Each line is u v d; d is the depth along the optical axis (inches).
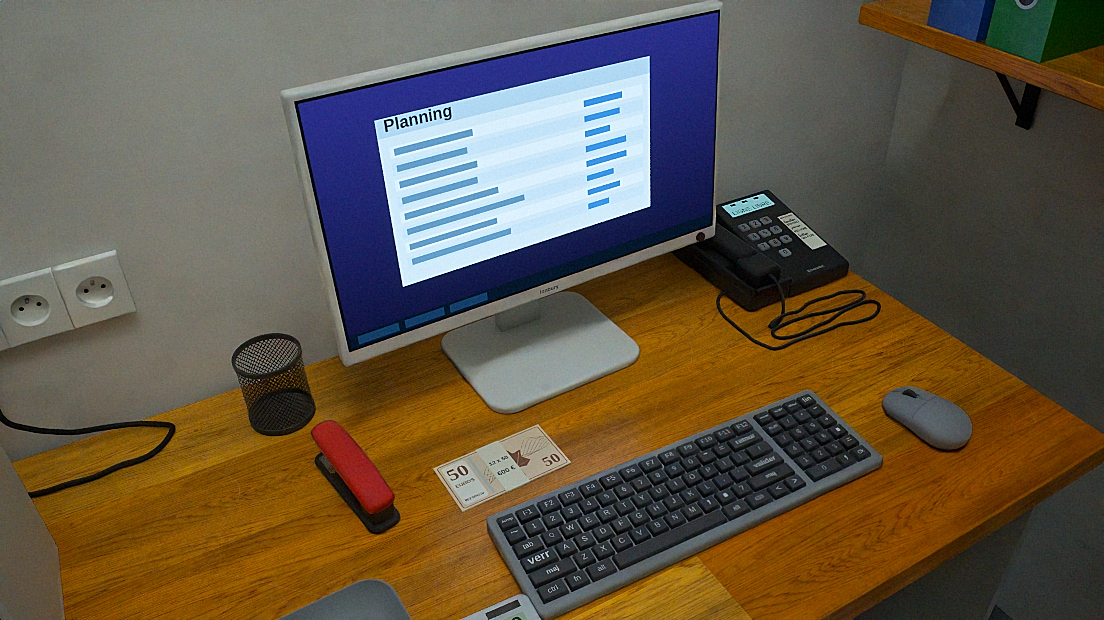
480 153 37.04
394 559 34.82
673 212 44.43
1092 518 54.91
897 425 40.48
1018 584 62.26
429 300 38.95
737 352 45.41
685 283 50.94
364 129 33.85
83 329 39.10
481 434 40.77
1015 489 36.90
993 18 38.26
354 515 36.80
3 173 34.14
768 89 52.74
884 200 63.19
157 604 33.14
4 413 39.14
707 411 41.69
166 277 39.87
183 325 41.51
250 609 32.92
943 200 58.38
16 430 39.85
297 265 42.98
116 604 33.15
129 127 35.75
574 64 37.55
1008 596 63.48
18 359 38.24
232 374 44.24
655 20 38.78
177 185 38.00
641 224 43.64
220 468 39.27
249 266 41.71
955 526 35.35
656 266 52.56
